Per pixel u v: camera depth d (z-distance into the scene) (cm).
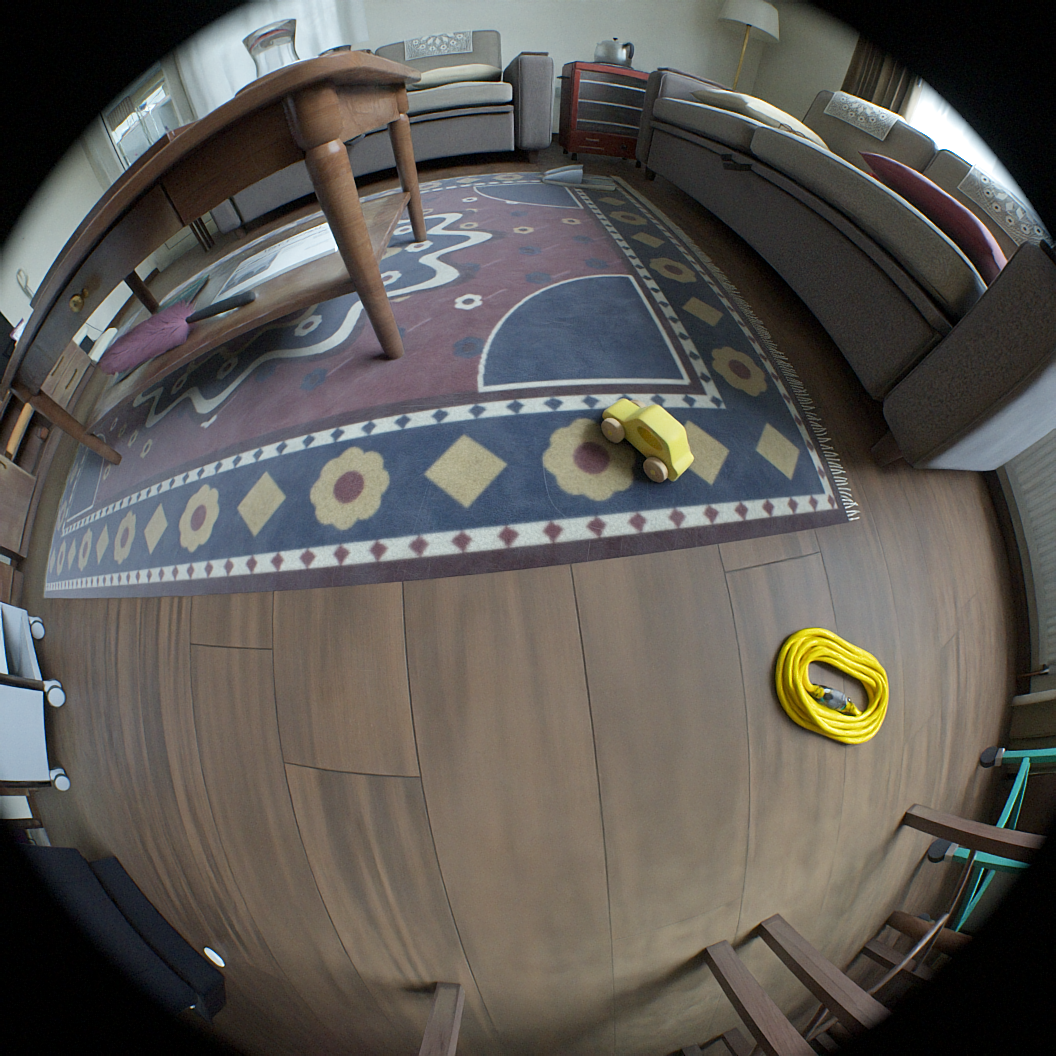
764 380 47.5
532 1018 14.5
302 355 48.8
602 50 38.3
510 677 34.1
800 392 48.4
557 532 38.6
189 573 36.1
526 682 33.9
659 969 18.5
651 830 28.0
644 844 27.4
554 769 30.9
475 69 46.5
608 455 41.5
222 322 33.6
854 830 23.4
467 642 35.2
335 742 30.9
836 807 25.8
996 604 32.8
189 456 42.6
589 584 37.3
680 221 72.7
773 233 46.4
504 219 65.6
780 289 62.2
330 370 46.9
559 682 33.9
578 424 42.9
